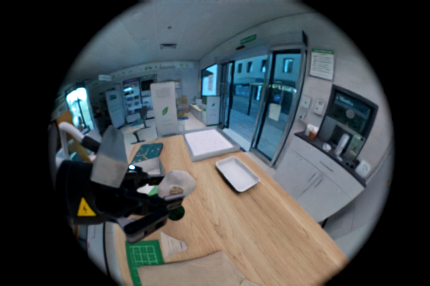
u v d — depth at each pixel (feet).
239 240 0.688
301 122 3.540
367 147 1.004
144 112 8.160
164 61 9.636
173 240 0.454
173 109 2.239
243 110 20.042
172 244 0.411
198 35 4.529
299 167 2.978
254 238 0.696
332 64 1.252
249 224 0.833
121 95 9.081
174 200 0.404
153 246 0.504
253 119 14.524
